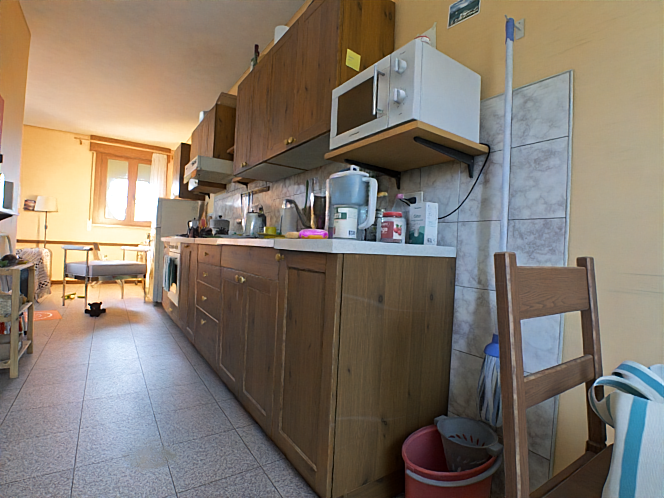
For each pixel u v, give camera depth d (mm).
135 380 2014
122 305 4250
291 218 2266
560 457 976
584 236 954
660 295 808
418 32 1515
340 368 1003
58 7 2562
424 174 1451
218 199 4119
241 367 1625
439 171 1385
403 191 1550
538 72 1073
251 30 2824
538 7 1075
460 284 1283
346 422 1022
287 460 1336
